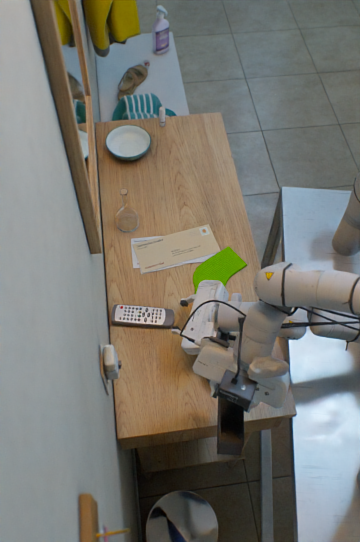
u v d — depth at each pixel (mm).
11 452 343
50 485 453
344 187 2745
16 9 538
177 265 1511
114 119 2258
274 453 2017
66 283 689
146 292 1462
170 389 1315
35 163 552
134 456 1940
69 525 523
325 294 884
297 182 2755
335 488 1285
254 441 2039
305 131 2960
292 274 920
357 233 1548
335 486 1287
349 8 3612
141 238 1557
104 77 2463
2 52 448
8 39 480
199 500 1537
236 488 1947
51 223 617
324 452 1330
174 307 1439
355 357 1470
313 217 1731
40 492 413
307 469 1307
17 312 401
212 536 1622
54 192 669
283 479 1967
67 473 543
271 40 3399
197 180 1686
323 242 1678
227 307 1250
